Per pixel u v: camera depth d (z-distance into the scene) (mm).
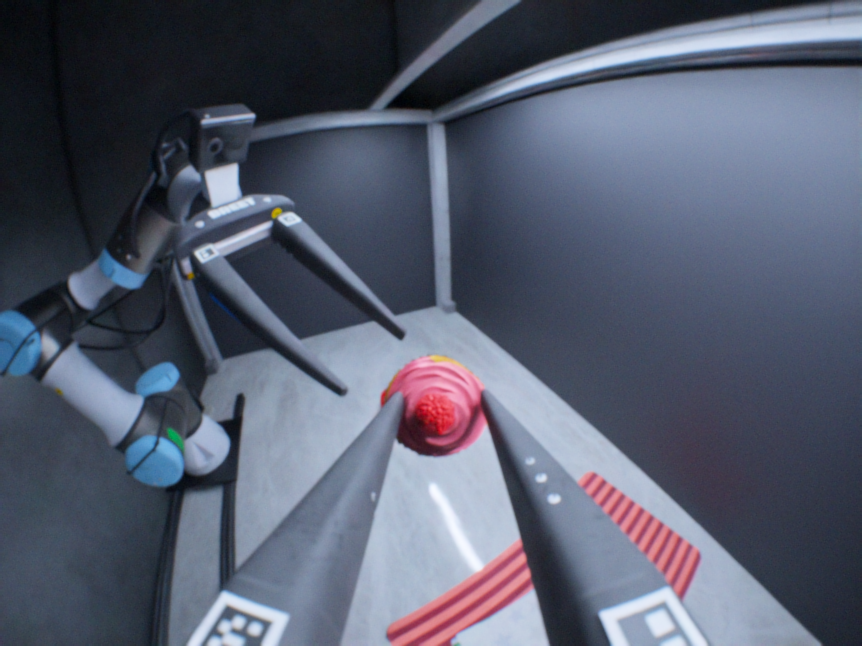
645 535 270
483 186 648
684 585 179
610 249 379
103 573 334
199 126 110
